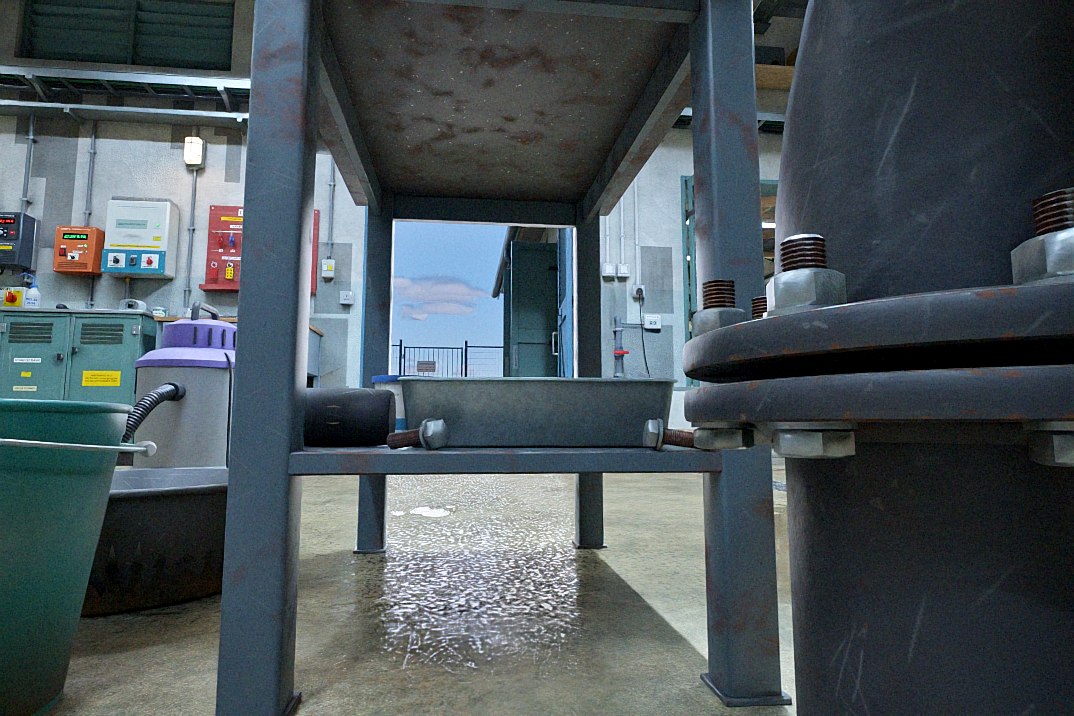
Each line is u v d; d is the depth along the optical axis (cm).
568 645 66.6
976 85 25.5
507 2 60.0
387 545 118.2
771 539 54.5
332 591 87.9
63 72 384.2
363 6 67.9
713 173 58.0
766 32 473.0
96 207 401.7
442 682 57.1
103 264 382.5
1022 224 25.3
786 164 34.0
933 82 26.3
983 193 25.8
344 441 62.0
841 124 29.6
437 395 59.3
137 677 58.0
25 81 389.3
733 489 54.7
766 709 51.8
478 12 68.8
